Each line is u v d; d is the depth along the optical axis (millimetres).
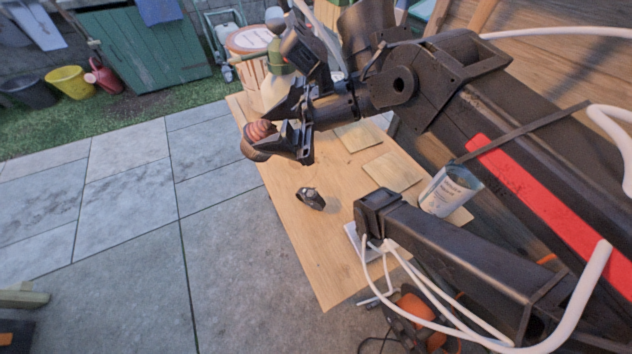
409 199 523
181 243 1192
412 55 161
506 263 197
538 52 456
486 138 143
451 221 487
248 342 924
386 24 205
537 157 122
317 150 625
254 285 1057
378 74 192
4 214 1314
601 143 123
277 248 1165
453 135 162
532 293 170
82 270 1111
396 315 794
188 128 1768
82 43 1963
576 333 128
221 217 1280
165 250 1167
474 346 905
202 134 1722
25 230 1249
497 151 140
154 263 1127
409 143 902
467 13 540
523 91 143
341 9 559
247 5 2329
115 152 1616
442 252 231
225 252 1156
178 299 1026
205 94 2042
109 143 1675
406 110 188
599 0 363
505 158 138
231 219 1271
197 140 1681
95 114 1873
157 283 1069
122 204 1343
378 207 325
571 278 168
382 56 201
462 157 161
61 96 2080
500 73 151
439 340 739
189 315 986
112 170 1511
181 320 975
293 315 980
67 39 1902
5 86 1825
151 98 2035
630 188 106
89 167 1531
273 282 1064
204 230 1232
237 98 788
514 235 652
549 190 123
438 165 809
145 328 959
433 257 245
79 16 1504
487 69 145
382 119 1802
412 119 186
